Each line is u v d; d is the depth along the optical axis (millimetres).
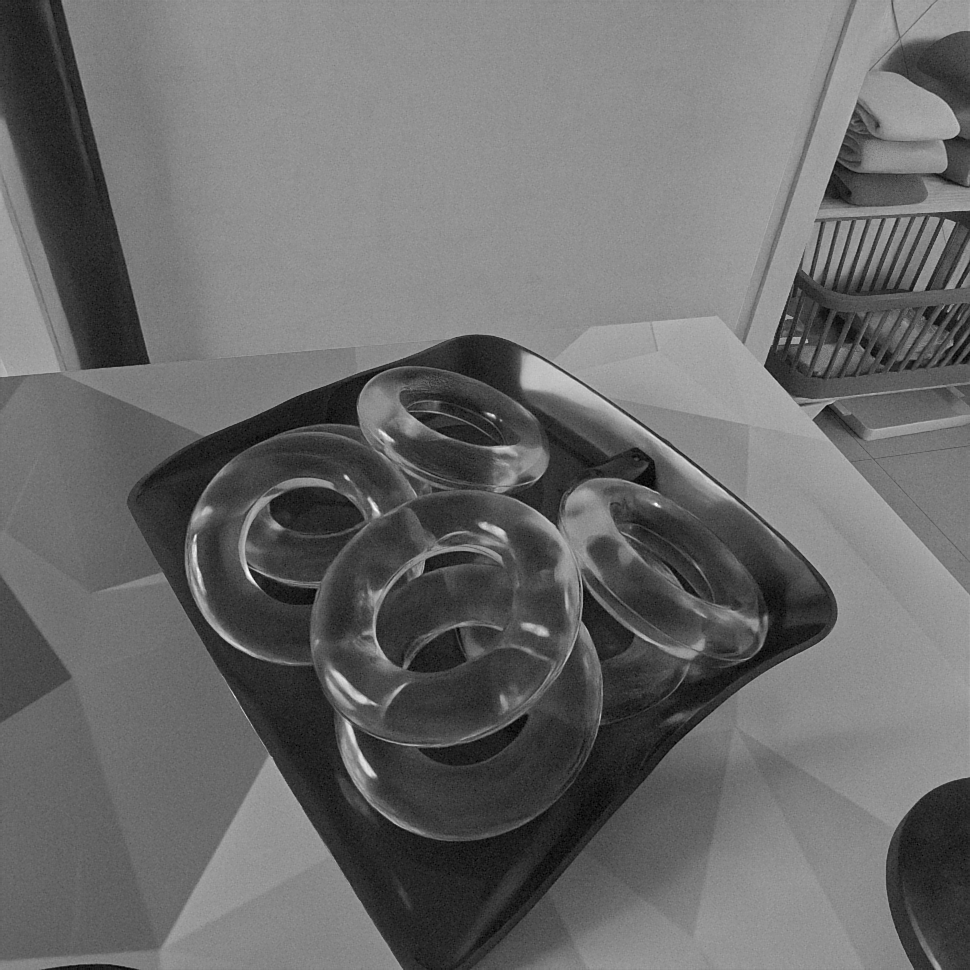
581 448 556
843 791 394
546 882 329
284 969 321
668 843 369
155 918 331
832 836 376
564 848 340
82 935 325
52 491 508
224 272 1026
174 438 554
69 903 333
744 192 1146
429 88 944
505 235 1094
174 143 912
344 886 345
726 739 410
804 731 417
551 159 1040
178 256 998
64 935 324
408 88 938
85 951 320
